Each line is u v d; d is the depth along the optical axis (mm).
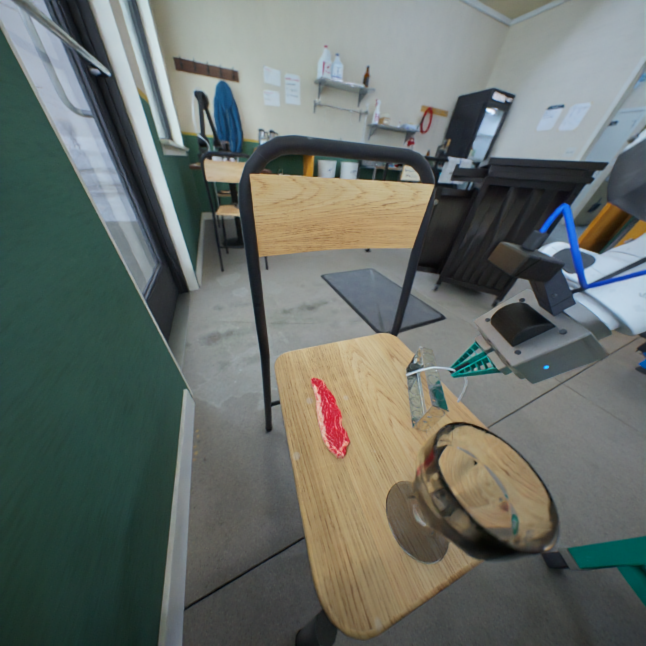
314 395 386
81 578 255
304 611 457
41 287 279
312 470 291
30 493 220
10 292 239
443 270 1621
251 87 2641
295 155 3229
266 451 705
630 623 472
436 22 2983
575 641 449
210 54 2370
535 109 3274
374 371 441
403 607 204
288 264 2019
